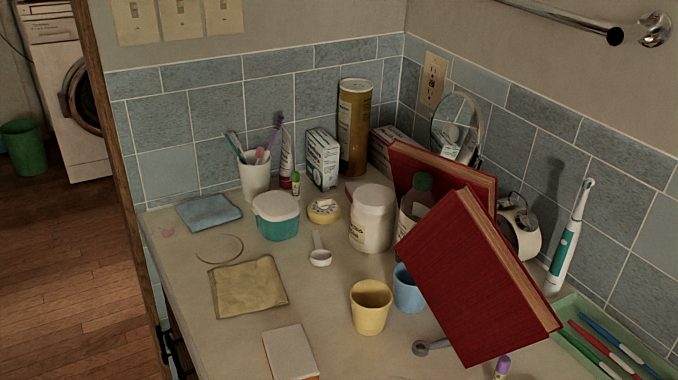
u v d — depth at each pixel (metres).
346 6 1.040
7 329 1.868
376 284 0.808
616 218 0.793
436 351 0.778
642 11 0.688
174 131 0.988
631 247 0.783
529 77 0.876
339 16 1.043
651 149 0.721
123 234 2.337
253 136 1.080
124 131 0.941
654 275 0.761
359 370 0.744
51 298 1.999
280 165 1.108
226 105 1.014
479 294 0.675
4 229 2.337
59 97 2.370
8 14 2.641
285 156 1.085
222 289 0.857
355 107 1.076
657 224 0.737
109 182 2.685
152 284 1.145
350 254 0.956
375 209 0.903
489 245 0.632
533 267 0.945
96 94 0.888
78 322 1.905
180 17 0.888
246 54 0.985
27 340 1.830
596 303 0.866
